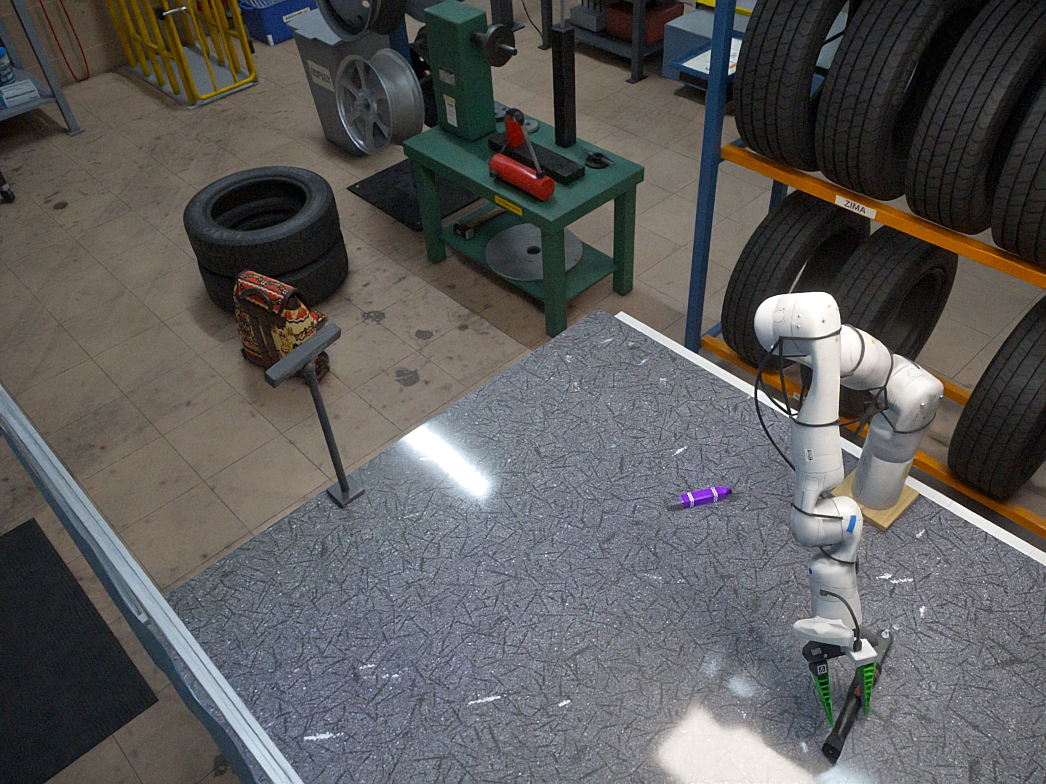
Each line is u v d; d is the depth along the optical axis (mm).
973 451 2385
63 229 4196
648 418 2012
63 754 2327
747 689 1531
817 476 1328
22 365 3488
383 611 1684
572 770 1447
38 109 5150
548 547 1769
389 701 1552
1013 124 2399
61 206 4349
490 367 3327
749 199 4055
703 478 1876
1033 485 2786
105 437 3172
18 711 2422
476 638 1631
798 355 1312
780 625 1616
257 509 2891
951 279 2763
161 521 2878
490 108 3411
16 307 3768
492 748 1481
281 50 5582
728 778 1425
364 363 3384
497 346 3412
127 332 3603
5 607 2669
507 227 3759
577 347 2202
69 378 3416
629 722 1500
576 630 1631
